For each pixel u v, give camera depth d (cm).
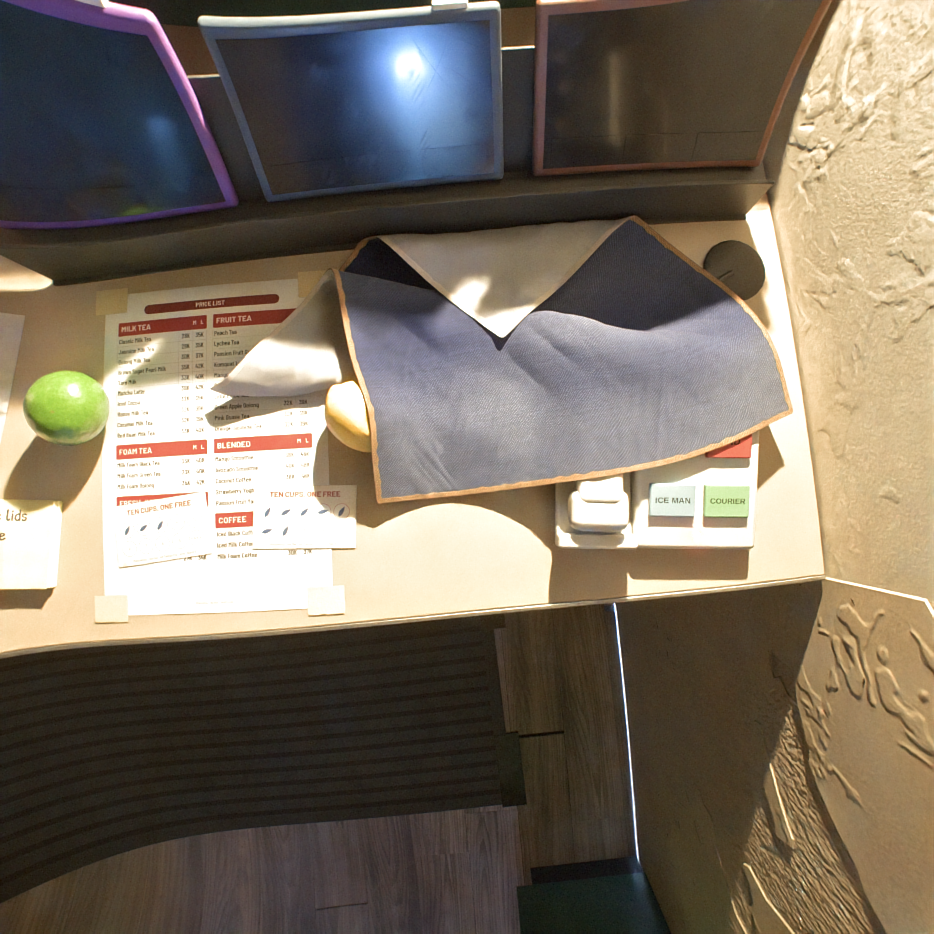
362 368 47.0
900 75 37.4
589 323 45.9
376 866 134.4
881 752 43.8
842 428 45.8
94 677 137.1
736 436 46.4
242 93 38.6
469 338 48.6
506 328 48.0
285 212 46.8
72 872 134.4
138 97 38.4
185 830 134.3
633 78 40.0
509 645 138.9
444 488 49.3
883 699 42.7
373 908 133.6
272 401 50.5
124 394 50.5
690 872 94.3
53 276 50.2
